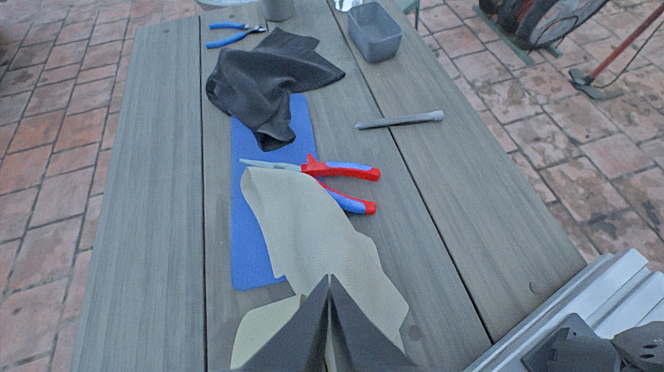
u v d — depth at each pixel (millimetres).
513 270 278
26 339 936
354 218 316
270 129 377
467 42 1603
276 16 517
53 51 1802
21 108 1537
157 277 295
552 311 232
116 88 1577
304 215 215
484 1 1564
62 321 960
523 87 1398
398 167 347
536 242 291
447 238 298
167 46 510
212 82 412
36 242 1116
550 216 304
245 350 162
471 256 287
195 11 1958
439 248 293
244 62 411
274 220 304
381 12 464
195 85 450
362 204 303
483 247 291
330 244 153
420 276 280
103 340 267
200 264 300
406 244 297
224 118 409
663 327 146
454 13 1761
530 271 276
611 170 1130
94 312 281
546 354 204
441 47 1597
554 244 288
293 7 527
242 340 168
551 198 1084
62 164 1315
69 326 949
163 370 252
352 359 63
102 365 257
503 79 1434
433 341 251
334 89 426
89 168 1294
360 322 79
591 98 1328
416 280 278
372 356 64
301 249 186
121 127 412
